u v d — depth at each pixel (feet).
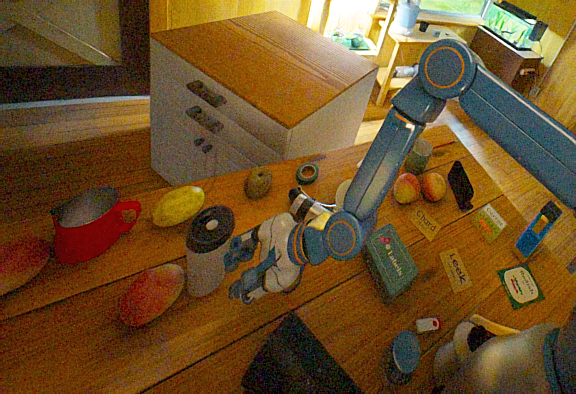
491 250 2.647
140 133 4.925
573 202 1.012
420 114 1.387
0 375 1.318
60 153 4.254
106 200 1.892
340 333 1.815
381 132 1.444
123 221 1.907
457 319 2.083
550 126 1.117
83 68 4.923
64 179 3.983
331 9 6.955
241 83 3.354
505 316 2.201
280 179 2.600
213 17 5.632
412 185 2.746
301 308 1.861
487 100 1.254
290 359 1.443
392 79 8.052
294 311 1.676
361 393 1.457
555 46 9.047
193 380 1.477
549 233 5.830
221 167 3.694
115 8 4.805
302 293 1.930
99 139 4.615
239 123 3.339
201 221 1.701
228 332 1.664
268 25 4.816
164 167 4.351
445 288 2.239
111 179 4.167
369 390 1.641
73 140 4.473
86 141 4.523
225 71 3.449
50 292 1.583
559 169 1.060
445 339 1.958
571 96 8.562
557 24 9.036
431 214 2.779
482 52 9.896
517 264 2.607
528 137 1.138
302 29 5.090
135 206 1.835
